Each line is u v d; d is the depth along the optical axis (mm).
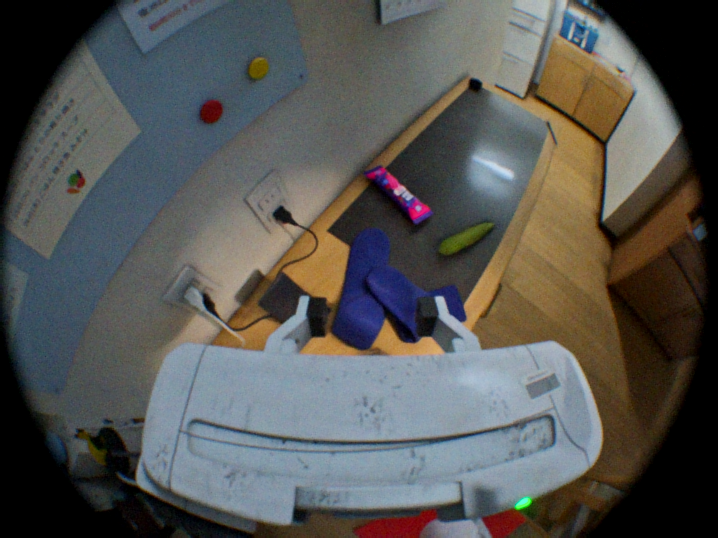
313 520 1048
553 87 1811
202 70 225
